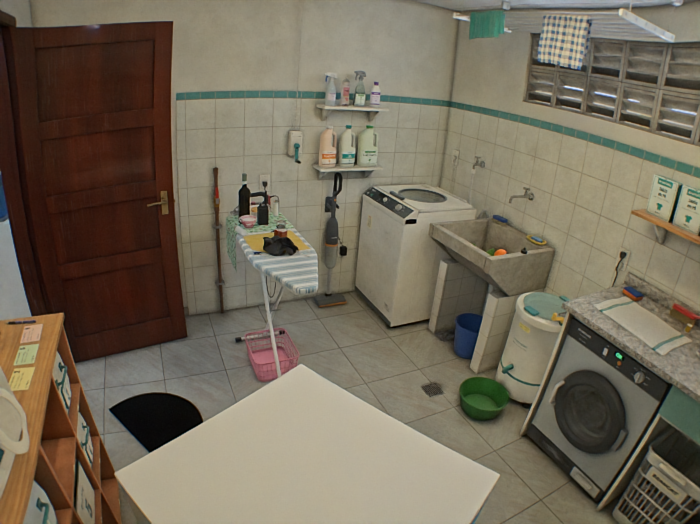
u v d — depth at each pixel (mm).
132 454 1909
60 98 1880
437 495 988
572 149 2356
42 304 2248
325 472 1046
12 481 706
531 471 1990
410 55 3056
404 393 2567
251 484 986
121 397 2276
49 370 1051
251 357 2637
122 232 2391
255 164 2924
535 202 2705
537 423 2145
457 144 3365
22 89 1726
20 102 1746
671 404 1364
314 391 1339
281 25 2590
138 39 1987
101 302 2462
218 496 937
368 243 3357
